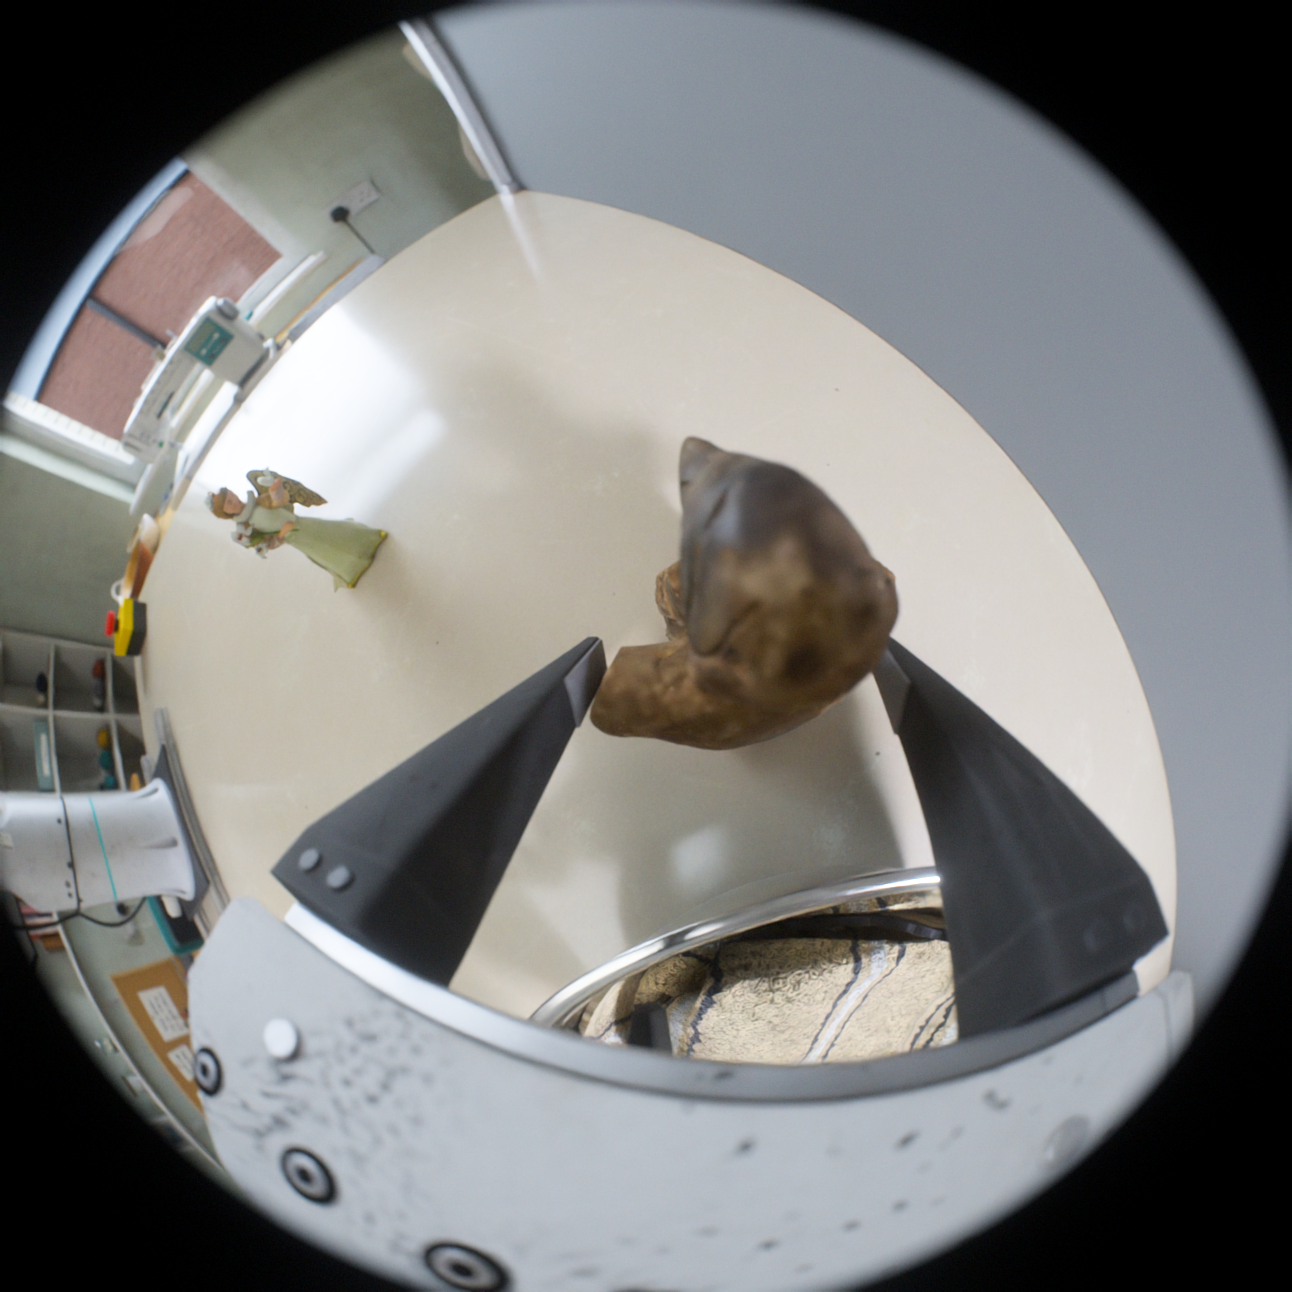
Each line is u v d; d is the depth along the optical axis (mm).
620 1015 148
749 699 63
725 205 186
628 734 115
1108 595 152
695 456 73
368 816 58
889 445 196
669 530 212
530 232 276
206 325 319
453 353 260
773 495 51
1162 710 124
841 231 146
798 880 122
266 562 274
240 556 286
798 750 190
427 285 289
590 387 232
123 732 763
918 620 185
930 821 64
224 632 280
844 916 122
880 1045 106
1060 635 165
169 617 322
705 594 59
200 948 390
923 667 86
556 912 200
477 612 226
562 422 232
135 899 535
